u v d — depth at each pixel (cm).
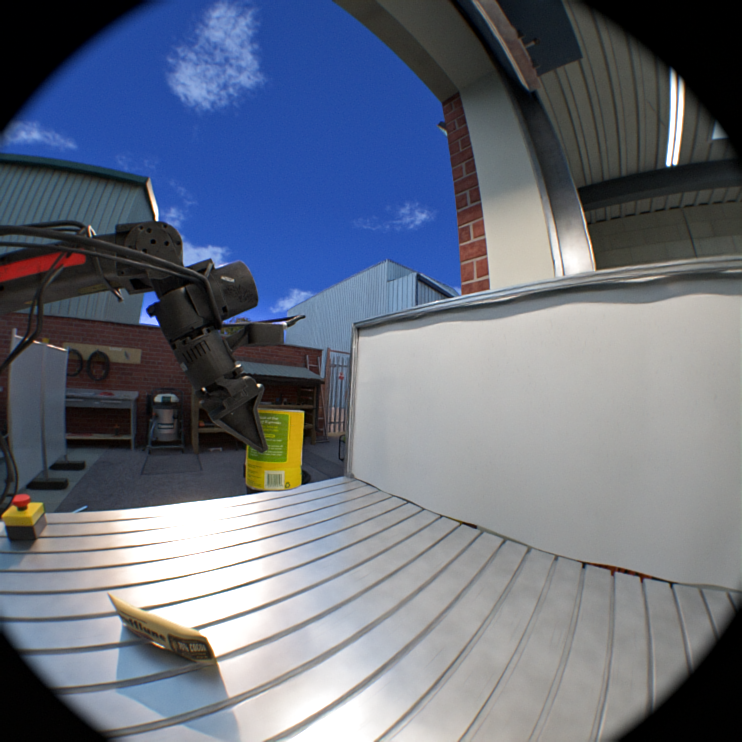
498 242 65.8
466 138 71.7
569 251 54.8
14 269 10.6
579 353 40.7
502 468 52.5
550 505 42.2
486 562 40.8
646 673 9.7
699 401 23.4
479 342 58.8
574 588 28.7
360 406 90.9
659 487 27.6
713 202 108.0
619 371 35.1
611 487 34.2
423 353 71.6
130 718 7.4
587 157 147.0
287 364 536.0
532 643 20.7
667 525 24.9
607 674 12.8
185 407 397.7
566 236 55.0
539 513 43.8
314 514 60.3
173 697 11.8
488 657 20.2
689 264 22.6
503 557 41.4
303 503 66.1
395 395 78.2
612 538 32.4
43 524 26.4
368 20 44.4
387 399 80.6
